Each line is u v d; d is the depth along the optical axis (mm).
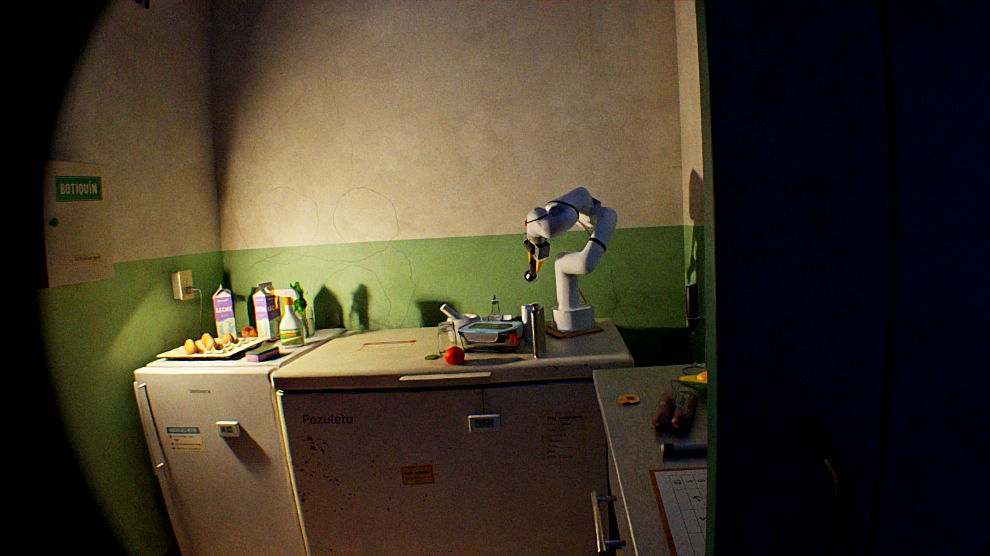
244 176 1964
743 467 277
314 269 2010
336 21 1908
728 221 263
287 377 1328
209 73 1904
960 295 259
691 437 839
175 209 1710
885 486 273
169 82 1660
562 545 1398
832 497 276
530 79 1949
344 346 1619
